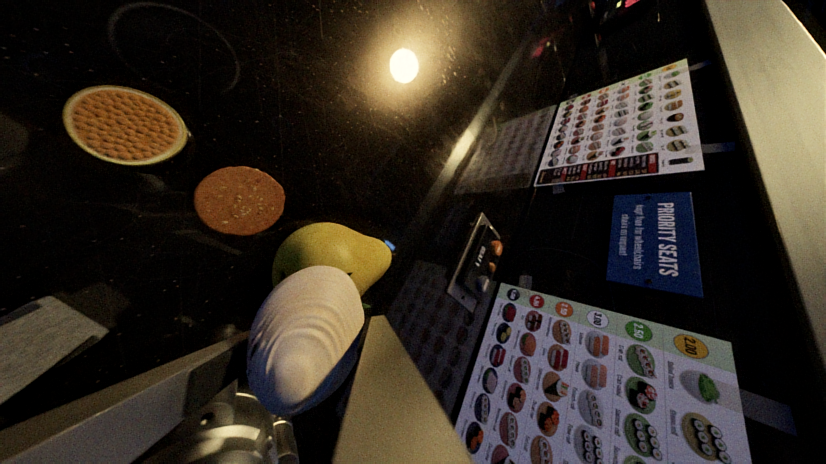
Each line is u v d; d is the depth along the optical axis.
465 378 0.296
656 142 0.350
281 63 0.166
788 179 0.225
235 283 0.144
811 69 0.276
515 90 0.427
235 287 0.144
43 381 0.100
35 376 0.077
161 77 0.126
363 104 0.210
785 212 0.212
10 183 0.096
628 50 0.575
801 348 0.173
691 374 0.191
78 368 0.105
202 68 0.138
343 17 0.200
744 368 0.183
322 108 0.185
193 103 0.134
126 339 0.115
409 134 0.247
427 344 0.253
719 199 0.264
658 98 0.404
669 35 0.514
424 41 0.268
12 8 0.098
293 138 0.170
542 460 0.211
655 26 0.571
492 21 0.378
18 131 0.098
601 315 0.254
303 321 0.061
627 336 0.230
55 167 0.103
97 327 0.107
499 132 0.380
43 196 0.101
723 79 0.360
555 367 0.249
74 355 0.100
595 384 0.222
